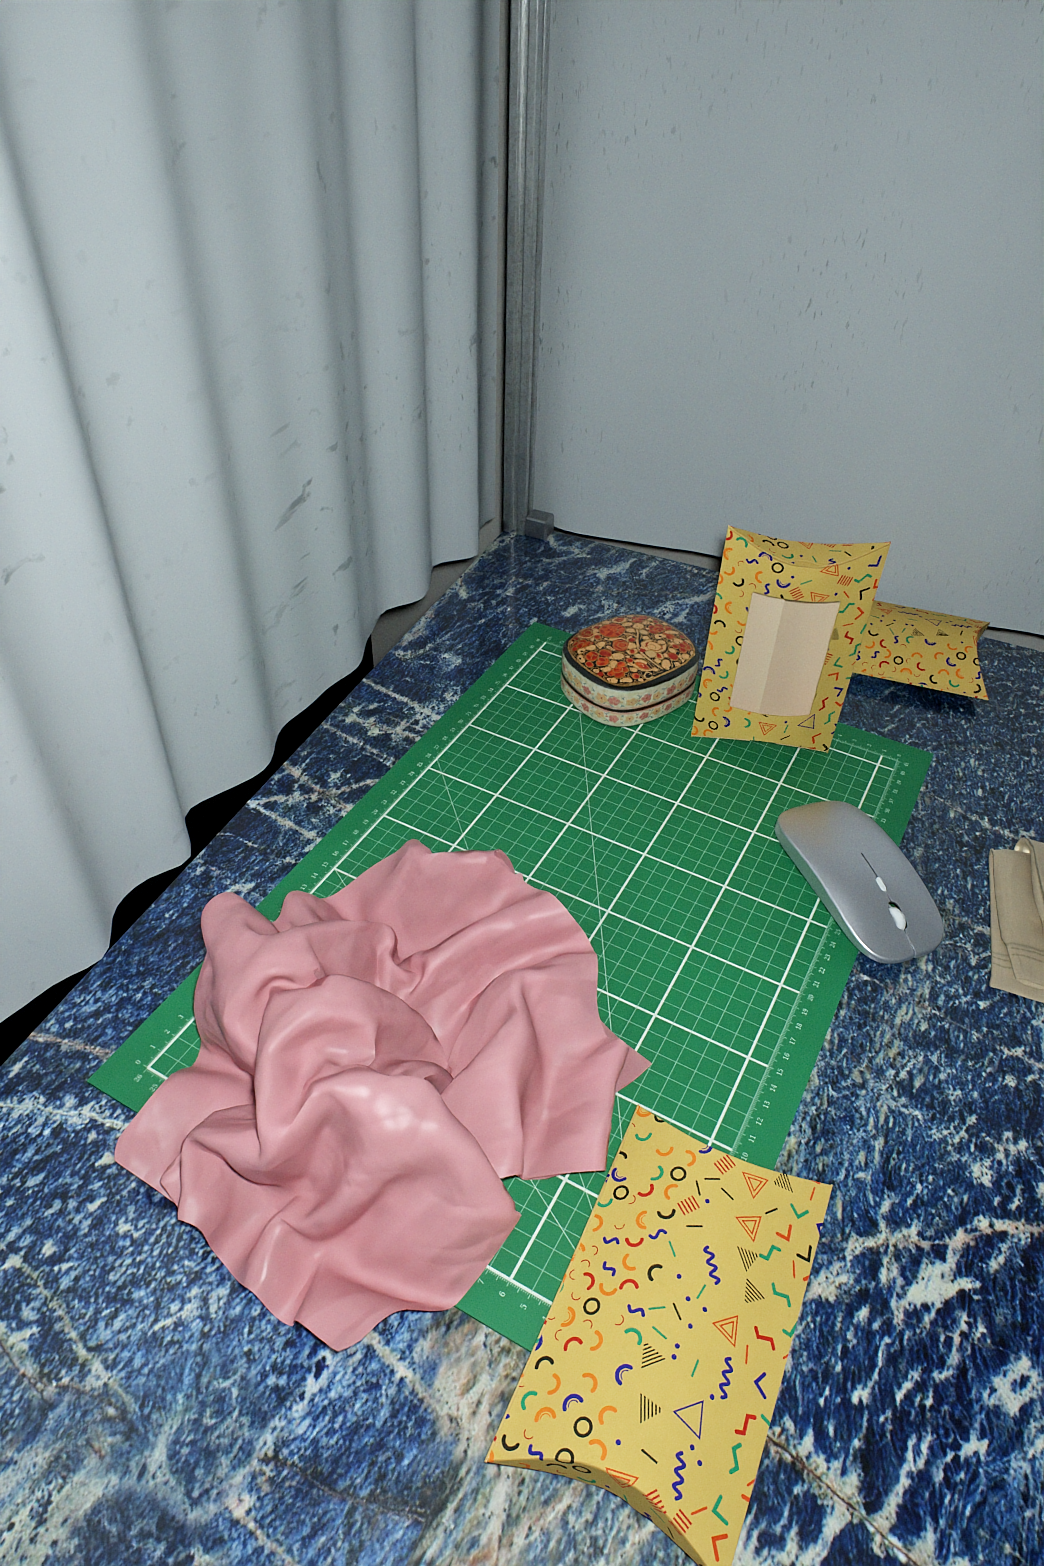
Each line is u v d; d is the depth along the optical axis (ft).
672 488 2.739
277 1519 1.182
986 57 1.903
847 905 1.815
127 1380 1.288
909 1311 1.371
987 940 1.849
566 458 2.778
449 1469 1.225
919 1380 1.307
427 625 2.549
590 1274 1.339
